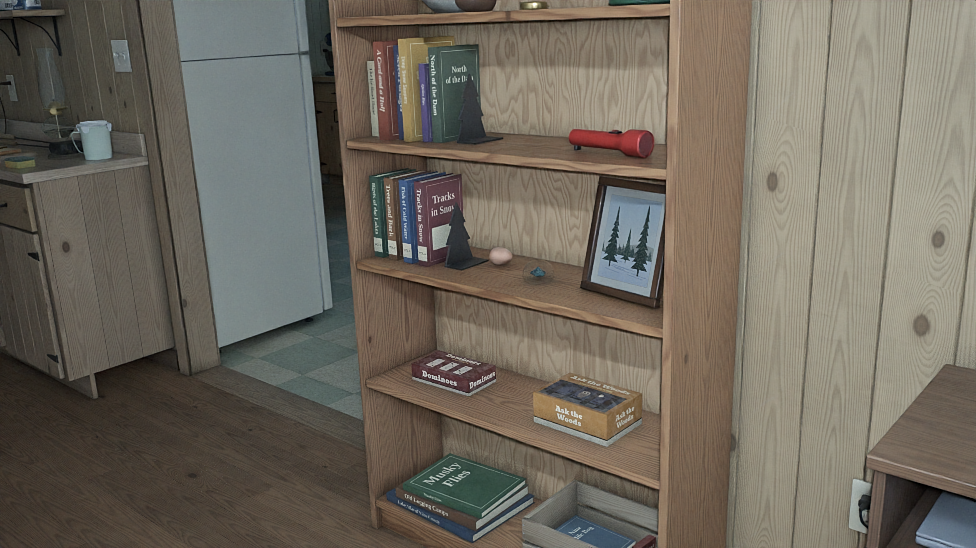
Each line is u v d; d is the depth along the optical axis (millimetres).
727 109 1643
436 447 2522
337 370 3484
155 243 3388
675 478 1726
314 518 2448
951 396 1444
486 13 1721
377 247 2196
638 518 2080
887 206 1602
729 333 1813
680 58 1478
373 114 2121
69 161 3222
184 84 3364
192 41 3361
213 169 3519
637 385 2031
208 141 3482
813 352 1763
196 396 3289
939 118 1511
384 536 2351
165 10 3161
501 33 2042
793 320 1774
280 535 2373
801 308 1757
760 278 1799
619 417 1884
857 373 1715
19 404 3278
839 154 1636
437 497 2235
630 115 1871
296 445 2876
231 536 2377
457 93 1989
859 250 1655
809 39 1621
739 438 1923
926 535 1323
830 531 1834
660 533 1745
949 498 1418
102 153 3237
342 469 2711
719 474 1892
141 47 3123
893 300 1636
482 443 2426
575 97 1951
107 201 3216
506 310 2245
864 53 1565
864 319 1680
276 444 2888
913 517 1410
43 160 3273
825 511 1831
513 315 2233
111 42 3268
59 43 3544
